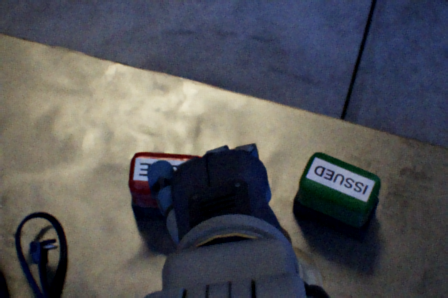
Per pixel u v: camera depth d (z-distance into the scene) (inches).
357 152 35.10
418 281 33.36
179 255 19.92
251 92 77.32
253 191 22.64
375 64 77.88
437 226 34.03
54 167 35.25
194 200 22.69
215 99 36.00
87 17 80.17
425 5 79.66
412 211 34.26
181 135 35.54
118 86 36.31
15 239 32.90
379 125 76.02
